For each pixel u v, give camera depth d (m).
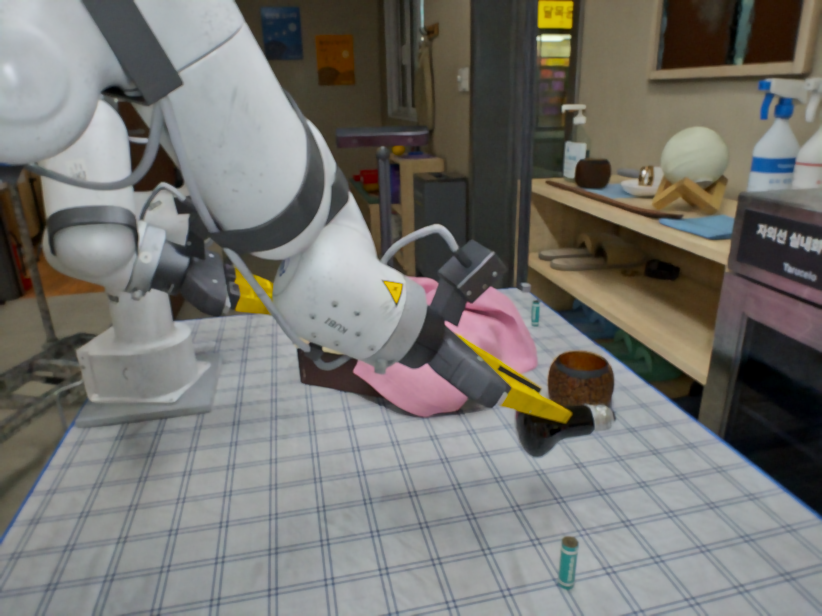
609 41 1.669
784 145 0.996
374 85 5.545
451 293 0.459
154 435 0.735
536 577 0.503
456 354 0.443
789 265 0.685
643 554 0.524
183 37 0.278
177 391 0.807
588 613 0.466
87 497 0.619
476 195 3.058
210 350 0.984
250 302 0.616
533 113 1.115
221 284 0.596
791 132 1.003
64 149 0.264
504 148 3.002
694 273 1.379
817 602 0.465
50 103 0.242
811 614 0.454
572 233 1.661
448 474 0.646
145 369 0.773
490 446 0.696
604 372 0.732
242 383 0.866
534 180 1.575
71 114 0.253
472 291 0.457
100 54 0.260
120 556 0.536
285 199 0.339
